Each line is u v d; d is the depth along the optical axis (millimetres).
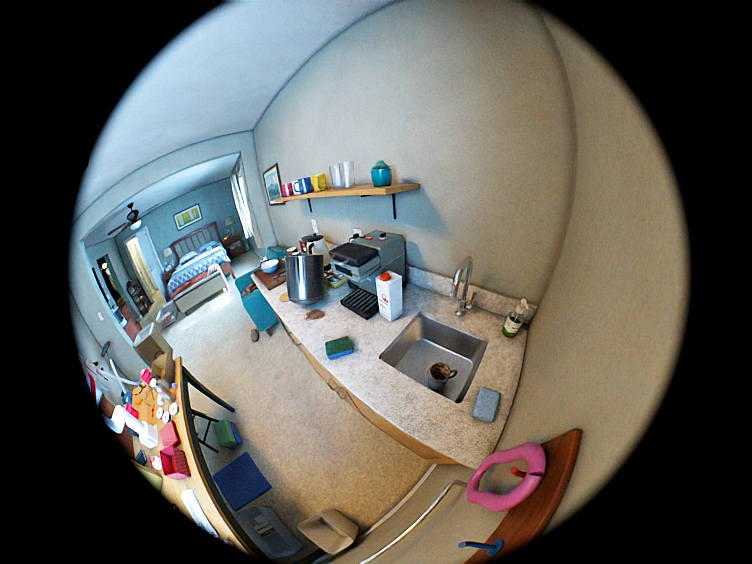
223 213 3978
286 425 959
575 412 97
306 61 597
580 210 263
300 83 736
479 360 572
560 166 306
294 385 1291
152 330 1055
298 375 1384
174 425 257
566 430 90
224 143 1298
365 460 765
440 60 328
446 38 245
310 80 683
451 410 387
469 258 523
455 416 369
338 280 990
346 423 1016
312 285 772
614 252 120
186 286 2069
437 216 698
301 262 736
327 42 447
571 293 273
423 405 416
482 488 150
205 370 1265
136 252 2241
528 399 274
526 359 439
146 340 899
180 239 3006
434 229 736
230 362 1430
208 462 428
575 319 220
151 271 2078
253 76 544
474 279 709
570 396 131
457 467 371
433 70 371
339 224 1161
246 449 691
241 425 865
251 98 814
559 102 187
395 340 658
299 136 1008
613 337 89
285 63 546
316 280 786
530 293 552
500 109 337
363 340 654
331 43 448
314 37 374
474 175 522
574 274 276
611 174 102
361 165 817
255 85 661
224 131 1158
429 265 840
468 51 250
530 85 217
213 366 1338
